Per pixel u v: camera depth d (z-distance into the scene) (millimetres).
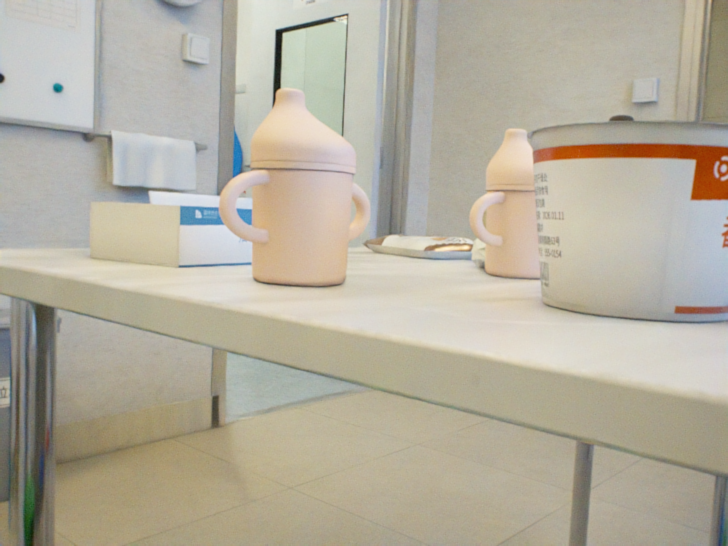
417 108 3293
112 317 440
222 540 1697
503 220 626
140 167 2163
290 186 461
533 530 1832
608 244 378
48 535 678
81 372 2175
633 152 364
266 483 2066
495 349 272
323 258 471
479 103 3211
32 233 2028
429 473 2209
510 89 3107
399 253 913
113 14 2152
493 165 636
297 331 331
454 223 3318
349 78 3353
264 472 2153
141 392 2337
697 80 2600
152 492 1963
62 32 2029
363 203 535
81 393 2181
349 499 1978
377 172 3292
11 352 657
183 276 505
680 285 372
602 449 2528
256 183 459
